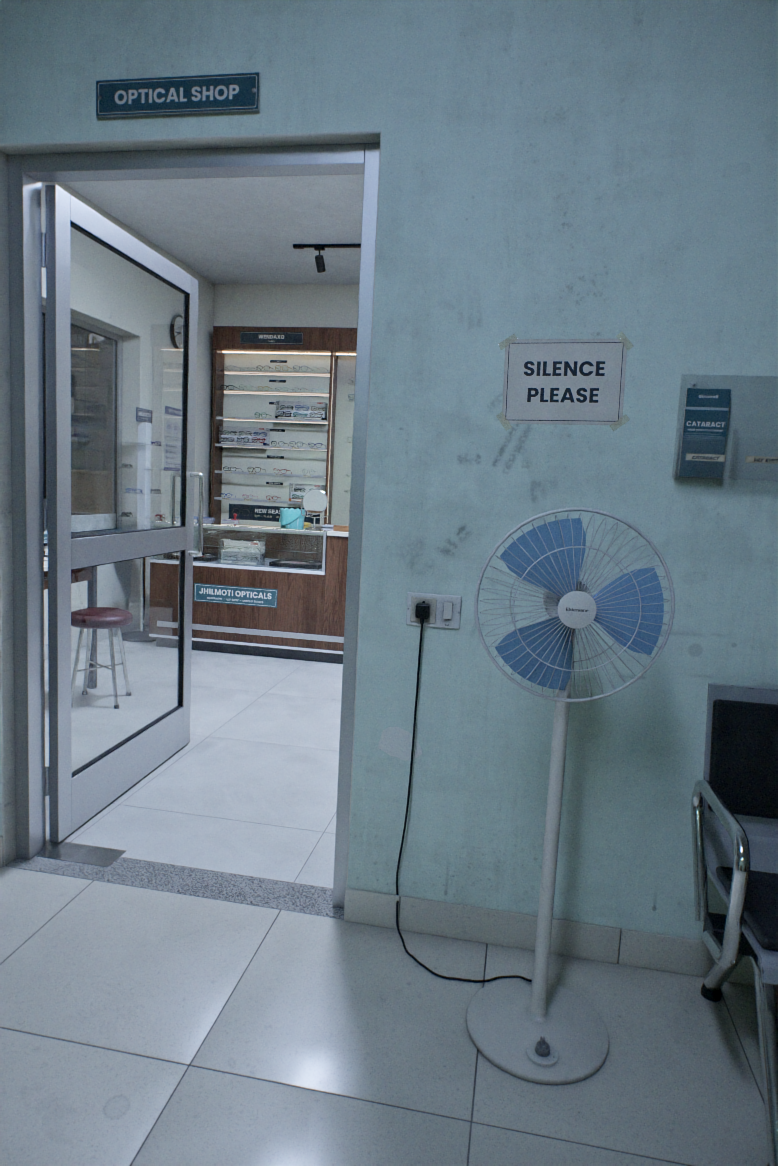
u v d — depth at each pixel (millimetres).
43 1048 1593
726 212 1740
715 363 1780
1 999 1733
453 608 1955
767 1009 1470
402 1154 1383
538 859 1997
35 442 2241
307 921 2102
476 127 1820
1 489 2182
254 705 4085
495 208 1833
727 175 1731
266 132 1915
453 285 1872
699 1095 1556
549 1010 1735
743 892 1371
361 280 1965
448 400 1906
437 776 2023
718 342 1774
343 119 1876
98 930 2012
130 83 1952
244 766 3212
